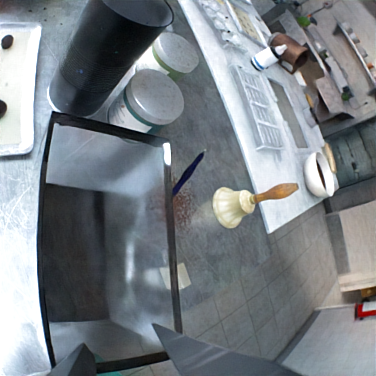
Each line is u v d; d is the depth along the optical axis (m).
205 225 0.457
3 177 0.257
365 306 1.693
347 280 2.948
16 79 0.286
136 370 1.071
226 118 0.596
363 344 1.349
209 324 1.470
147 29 0.215
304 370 1.432
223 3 0.853
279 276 2.085
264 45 0.955
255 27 1.020
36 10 0.326
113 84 0.304
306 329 2.073
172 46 0.402
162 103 0.346
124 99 0.338
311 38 2.520
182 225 0.424
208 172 0.500
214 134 0.547
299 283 2.289
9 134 0.269
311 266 2.544
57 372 0.057
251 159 0.614
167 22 0.248
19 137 0.279
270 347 1.774
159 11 0.257
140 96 0.323
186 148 0.480
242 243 0.508
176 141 0.469
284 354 1.796
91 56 0.237
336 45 2.606
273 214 0.612
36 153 0.296
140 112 0.330
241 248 0.502
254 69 0.813
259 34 1.008
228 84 0.656
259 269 1.927
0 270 0.224
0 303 0.209
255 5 2.603
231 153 0.567
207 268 0.432
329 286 2.798
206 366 0.051
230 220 0.480
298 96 1.055
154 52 0.400
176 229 0.414
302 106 1.043
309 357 1.581
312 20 2.344
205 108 0.555
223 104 0.607
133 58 0.263
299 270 2.343
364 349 1.279
